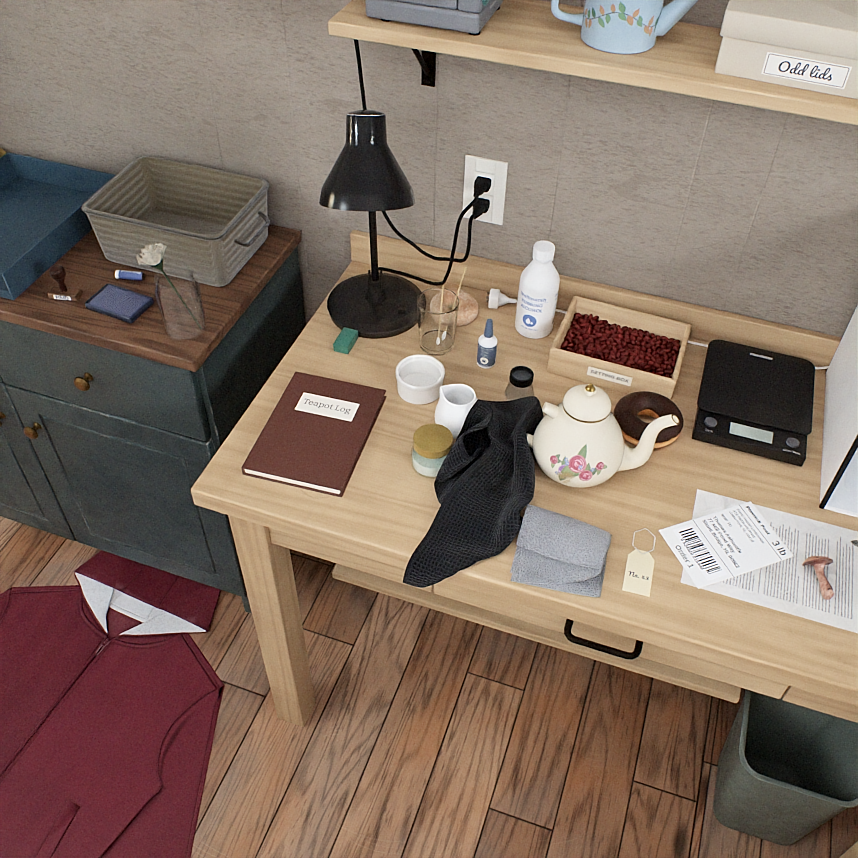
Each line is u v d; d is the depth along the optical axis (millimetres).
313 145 1474
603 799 1679
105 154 1644
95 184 1646
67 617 1930
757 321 1406
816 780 1624
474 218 1402
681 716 1800
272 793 1675
